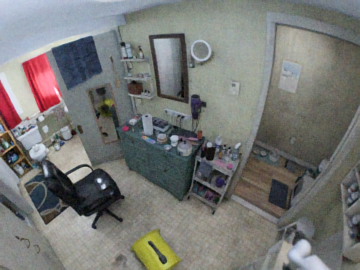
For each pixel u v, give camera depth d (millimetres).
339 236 363
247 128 1178
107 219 2104
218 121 1411
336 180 532
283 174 1680
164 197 2138
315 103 1075
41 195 2698
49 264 1394
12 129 3064
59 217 2288
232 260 1242
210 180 1559
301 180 1200
